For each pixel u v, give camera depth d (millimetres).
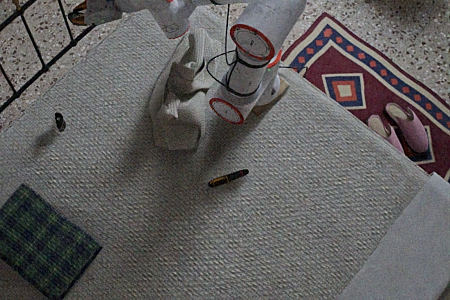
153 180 1906
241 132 1975
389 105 2606
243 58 1522
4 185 1881
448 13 2832
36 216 1791
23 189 1806
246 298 1762
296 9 1411
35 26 2754
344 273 1794
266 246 1831
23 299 1750
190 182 1895
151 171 1917
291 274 1790
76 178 1893
